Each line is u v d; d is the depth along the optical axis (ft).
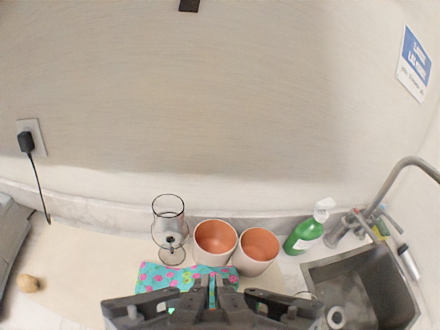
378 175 1.215
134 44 0.574
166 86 0.706
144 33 0.554
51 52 0.472
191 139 0.868
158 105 0.751
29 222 0.851
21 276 0.417
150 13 0.504
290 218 1.224
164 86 0.705
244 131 0.871
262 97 0.777
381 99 0.793
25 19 0.273
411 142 1.041
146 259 1.005
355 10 0.483
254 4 0.521
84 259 0.850
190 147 0.893
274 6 0.525
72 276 0.714
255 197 1.145
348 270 1.565
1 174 0.775
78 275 0.740
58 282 0.629
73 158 0.837
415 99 0.778
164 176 0.979
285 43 0.630
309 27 0.578
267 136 0.898
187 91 0.731
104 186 0.979
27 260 0.608
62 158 0.823
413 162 0.737
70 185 0.946
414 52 0.539
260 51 0.651
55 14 0.356
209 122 0.827
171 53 0.625
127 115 0.755
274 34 0.606
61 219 1.025
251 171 1.018
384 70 0.674
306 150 0.972
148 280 0.819
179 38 0.591
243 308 0.229
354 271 1.559
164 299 0.287
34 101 0.582
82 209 0.991
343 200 1.322
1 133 0.592
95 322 0.541
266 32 0.600
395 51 0.583
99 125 0.757
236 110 0.805
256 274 0.968
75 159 0.843
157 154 0.895
